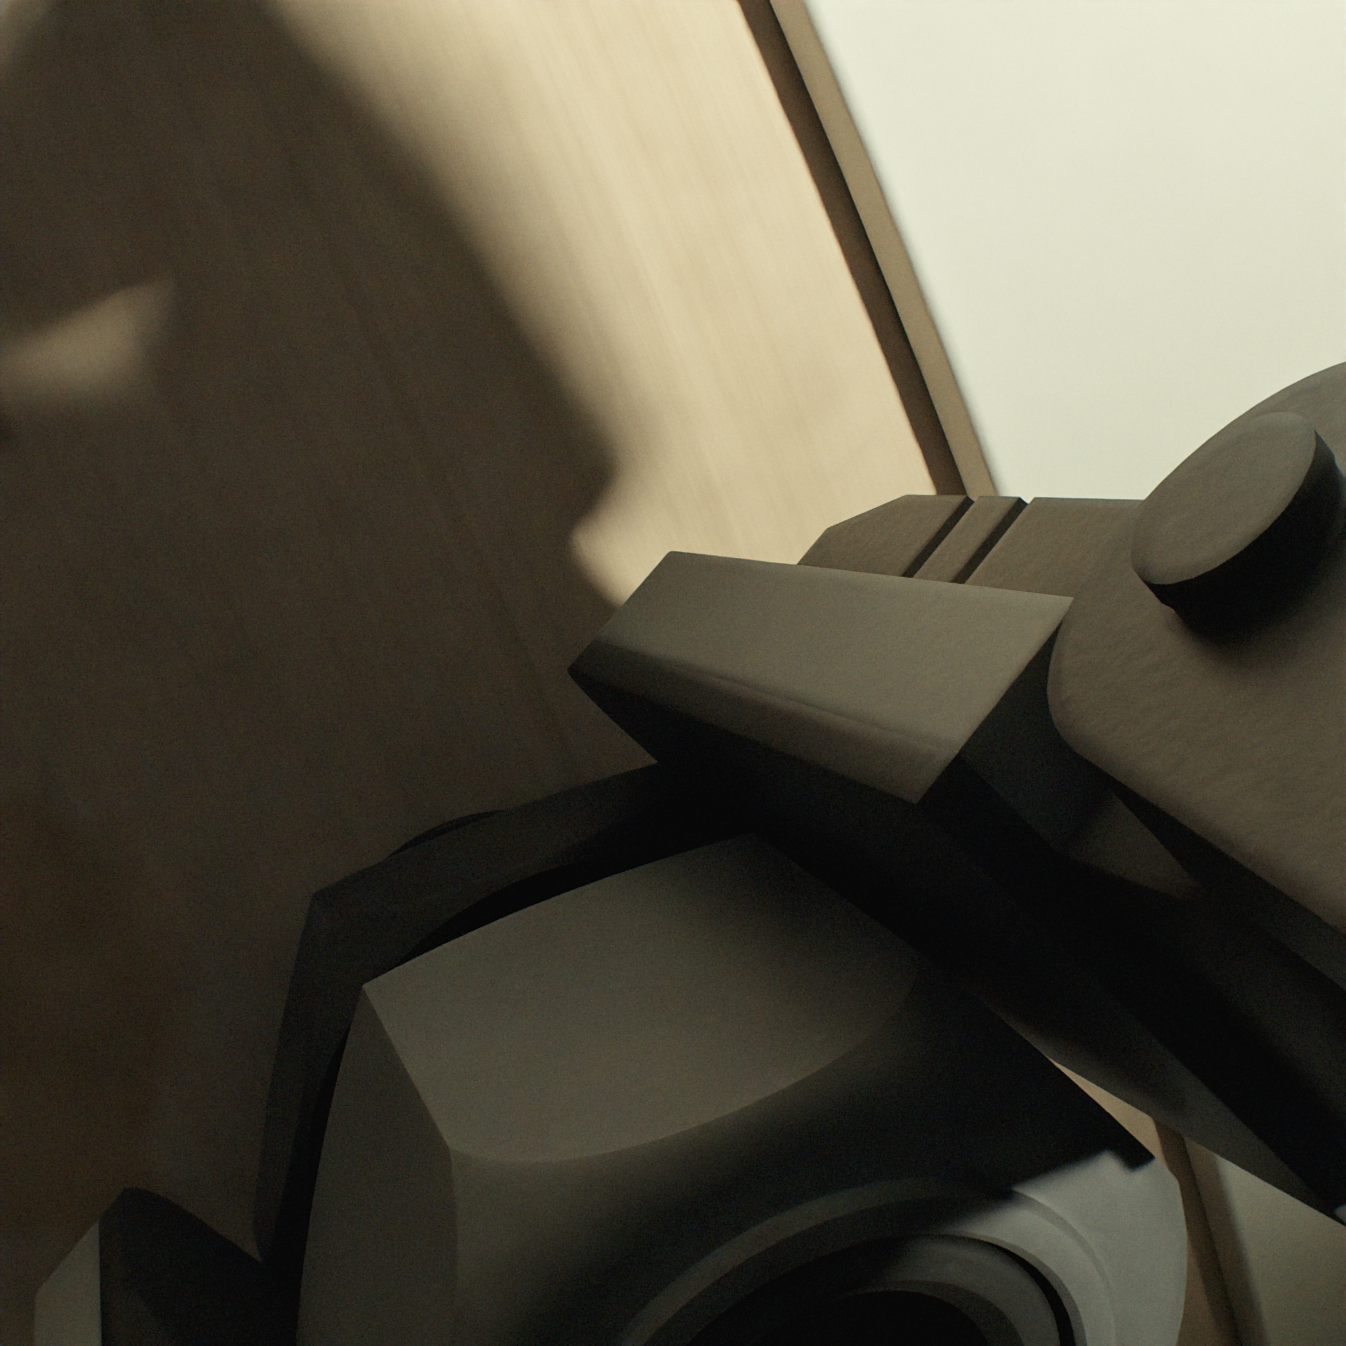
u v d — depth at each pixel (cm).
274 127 7.9
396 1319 5.2
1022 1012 6.0
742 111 8.7
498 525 8.6
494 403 8.5
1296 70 9.4
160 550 8.1
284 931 8.6
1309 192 9.5
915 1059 5.0
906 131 8.5
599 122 8.4
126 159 7.6
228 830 8.4
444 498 8.5
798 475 9.2
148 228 7.8
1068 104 8.8
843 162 8.8
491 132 8.3
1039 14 8.7
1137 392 9.3
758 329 8.9
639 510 8.9
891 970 5.4
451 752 8.8
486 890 6.8
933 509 6.6
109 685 8.1
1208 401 9.5
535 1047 5.5
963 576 6.0
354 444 8.3
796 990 5.4
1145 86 9.0
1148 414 9.4
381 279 8.2
